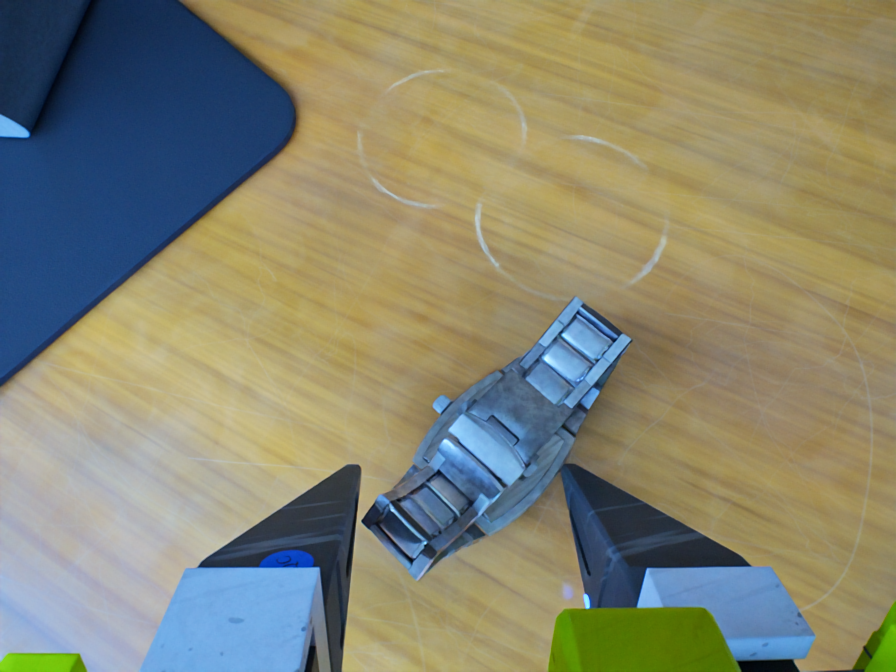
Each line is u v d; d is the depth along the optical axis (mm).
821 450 171
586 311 162
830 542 162
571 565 166
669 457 174
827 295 186
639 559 117
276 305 202
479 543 170
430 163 216
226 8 252
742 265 192
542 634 161
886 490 165
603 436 177
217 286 206
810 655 154
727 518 167
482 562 169
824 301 185
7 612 175
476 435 159
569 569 166
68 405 196
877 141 203
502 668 159
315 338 197
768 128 208
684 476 172
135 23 249
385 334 195
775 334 183
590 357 161
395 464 180
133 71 240
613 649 77
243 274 207
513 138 216
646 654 76
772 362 180
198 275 209
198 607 92
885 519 163
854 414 173
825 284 187
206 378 195
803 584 159
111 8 253
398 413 185
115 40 247
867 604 156
